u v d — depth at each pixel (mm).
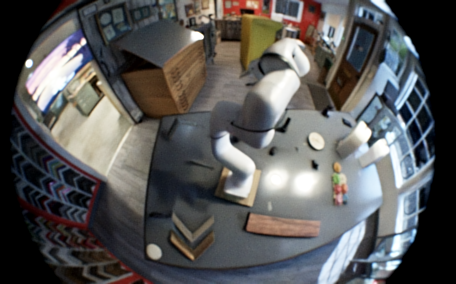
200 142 856
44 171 434
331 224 517
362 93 1250
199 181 724
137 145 1877
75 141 2060
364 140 523
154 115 2102
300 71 291
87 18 409
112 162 1736
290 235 518
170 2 1560
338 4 1323
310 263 908
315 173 703
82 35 475
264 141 288
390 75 613
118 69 1339
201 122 942
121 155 1803
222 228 588
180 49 1435
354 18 735
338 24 1969
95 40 744
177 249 524
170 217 617
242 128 277
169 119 975
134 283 588
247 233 567
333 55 2200
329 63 2606
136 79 1421
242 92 2407
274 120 227
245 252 513
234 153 472
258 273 958
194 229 586
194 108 2230
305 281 767
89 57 737
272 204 637
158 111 1950
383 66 637
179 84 1586
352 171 669
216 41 3865
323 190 639
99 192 1396
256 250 514
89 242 703
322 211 573
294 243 506
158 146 853
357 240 852
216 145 438
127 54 1399
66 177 791
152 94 1629
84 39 536
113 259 780
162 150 836
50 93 389
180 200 669
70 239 434
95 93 2475
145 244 522
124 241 1116
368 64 919
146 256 482
